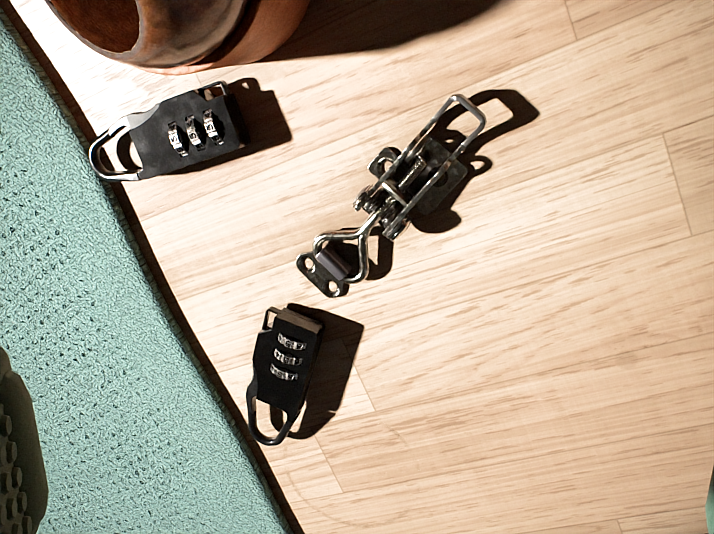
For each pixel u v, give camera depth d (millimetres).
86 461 376
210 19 199
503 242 270
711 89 230
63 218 314
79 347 344
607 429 291
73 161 300
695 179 243
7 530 87
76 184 304
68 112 294
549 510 315
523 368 290
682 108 235
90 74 287
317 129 271
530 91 245
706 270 254
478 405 303
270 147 279
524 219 264
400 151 266
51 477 389
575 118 245
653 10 225
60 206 311
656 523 304
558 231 263
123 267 316
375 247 285
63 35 283
